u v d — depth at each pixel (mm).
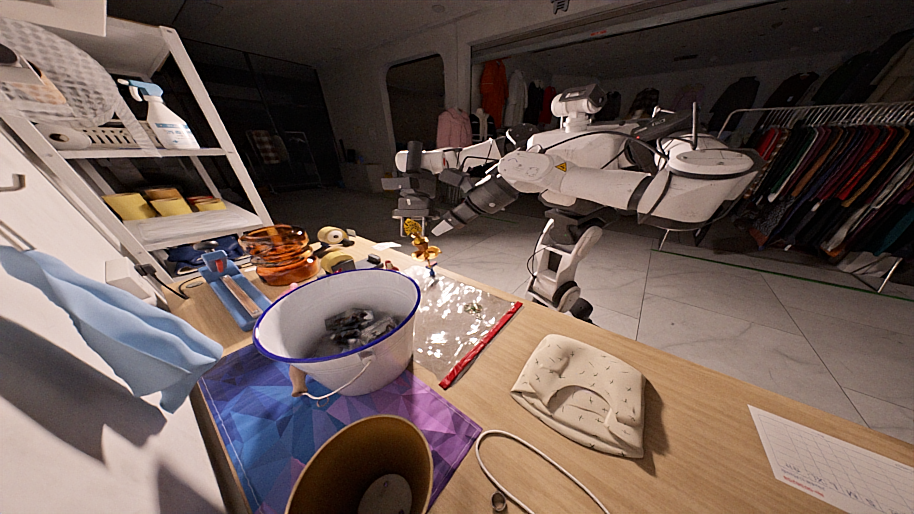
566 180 397
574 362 550
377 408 460
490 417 446
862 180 1644
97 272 519
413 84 5660
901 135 1537
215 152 890
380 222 3473
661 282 1997
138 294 561
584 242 804
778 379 1174
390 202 4655
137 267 620
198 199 1361
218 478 381
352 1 2792
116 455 243
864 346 1371
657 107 565
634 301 1753
